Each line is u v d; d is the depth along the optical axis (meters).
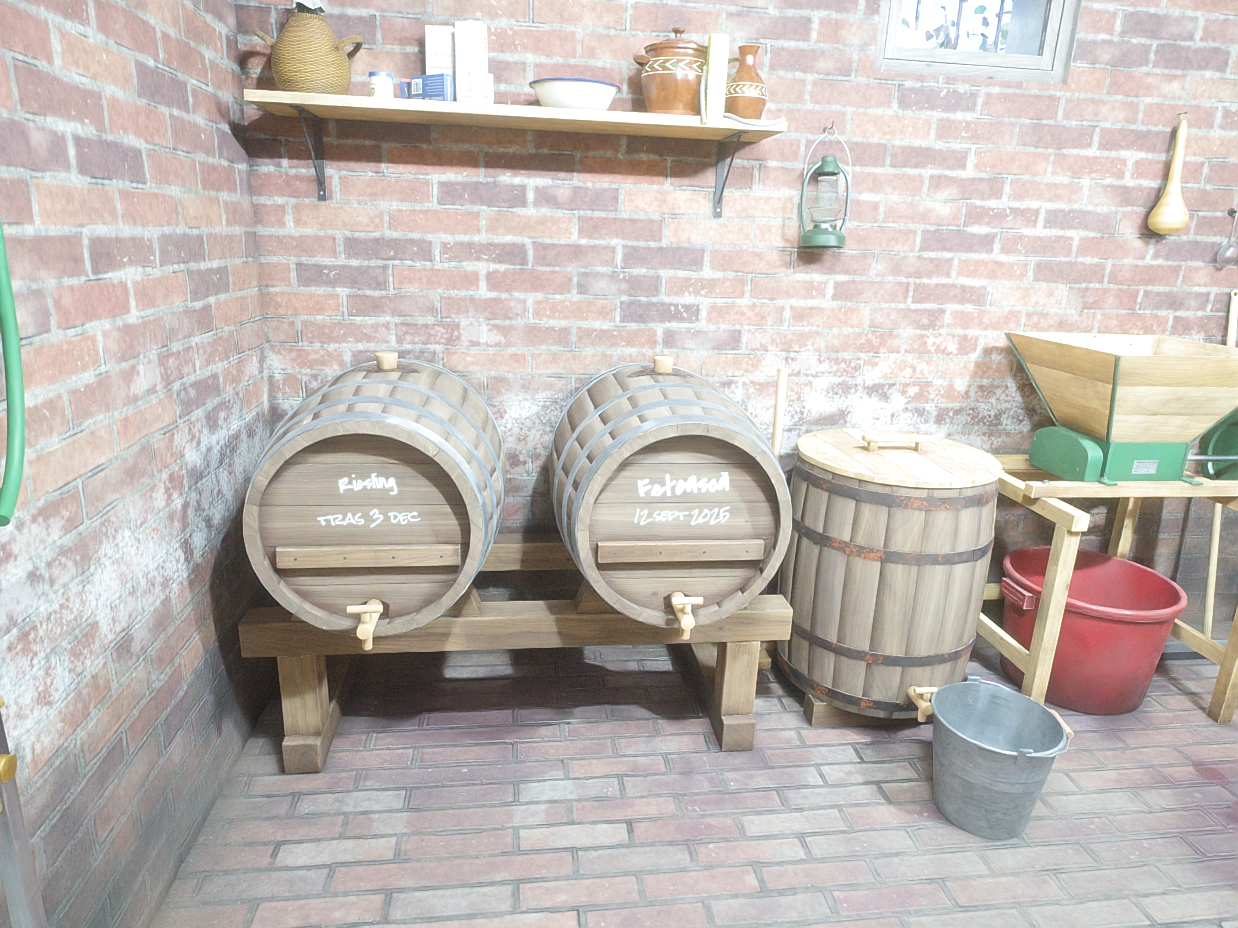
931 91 2.240
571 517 1.708
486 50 1.956
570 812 1.840
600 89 1.923
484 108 1.865
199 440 1.742
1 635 1.072
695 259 2.289
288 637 1.854
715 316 2.344
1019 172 2.340
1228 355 2.192
